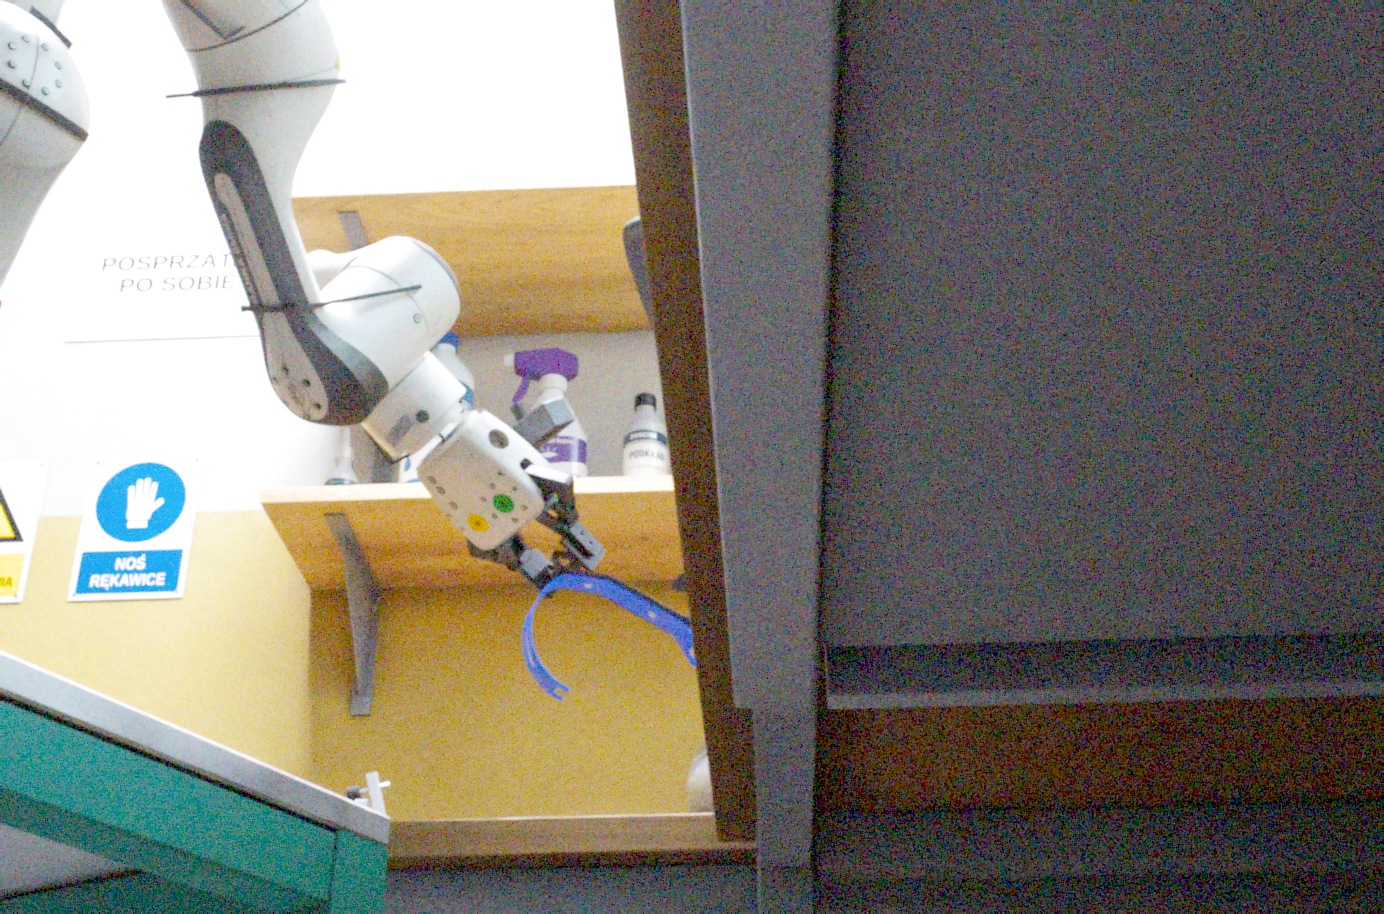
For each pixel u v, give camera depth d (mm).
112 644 2149
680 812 2008
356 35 2631
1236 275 360
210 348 2361
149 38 2649
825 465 431
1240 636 541
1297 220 343
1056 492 444
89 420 2313
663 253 624
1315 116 316
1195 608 510
